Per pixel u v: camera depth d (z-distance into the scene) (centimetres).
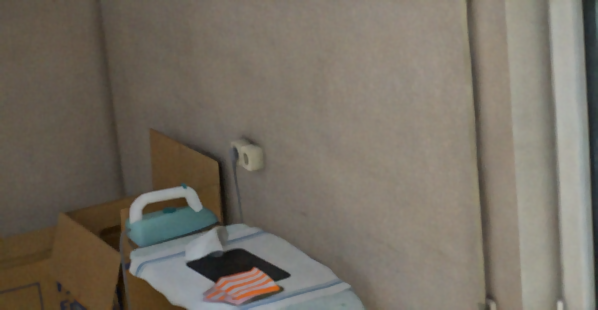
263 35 425.7
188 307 392.9
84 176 569.0
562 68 310.7
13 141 553.6
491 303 339.9
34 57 550.1
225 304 391.1
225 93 461.1
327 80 394.6
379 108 371.5
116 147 572.1
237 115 456.2
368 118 378.1
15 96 550.1
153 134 514.0
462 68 331.7
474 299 349.0
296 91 413.7
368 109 377.0
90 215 513.3
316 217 419.8
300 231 432.0
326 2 385.3
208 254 427.7
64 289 550.7
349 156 392.6
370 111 376.3
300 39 404.2
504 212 328.7
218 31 455.5
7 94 548.6
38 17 547.4
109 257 468.7
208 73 470.4
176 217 446.8
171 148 502.3
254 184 455.8
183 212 448.6
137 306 467.4
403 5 349.4
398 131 365.2
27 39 547.4
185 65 487.2
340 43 383.1
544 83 319.3
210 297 394.9
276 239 433.8
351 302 384.5
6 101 549.1
